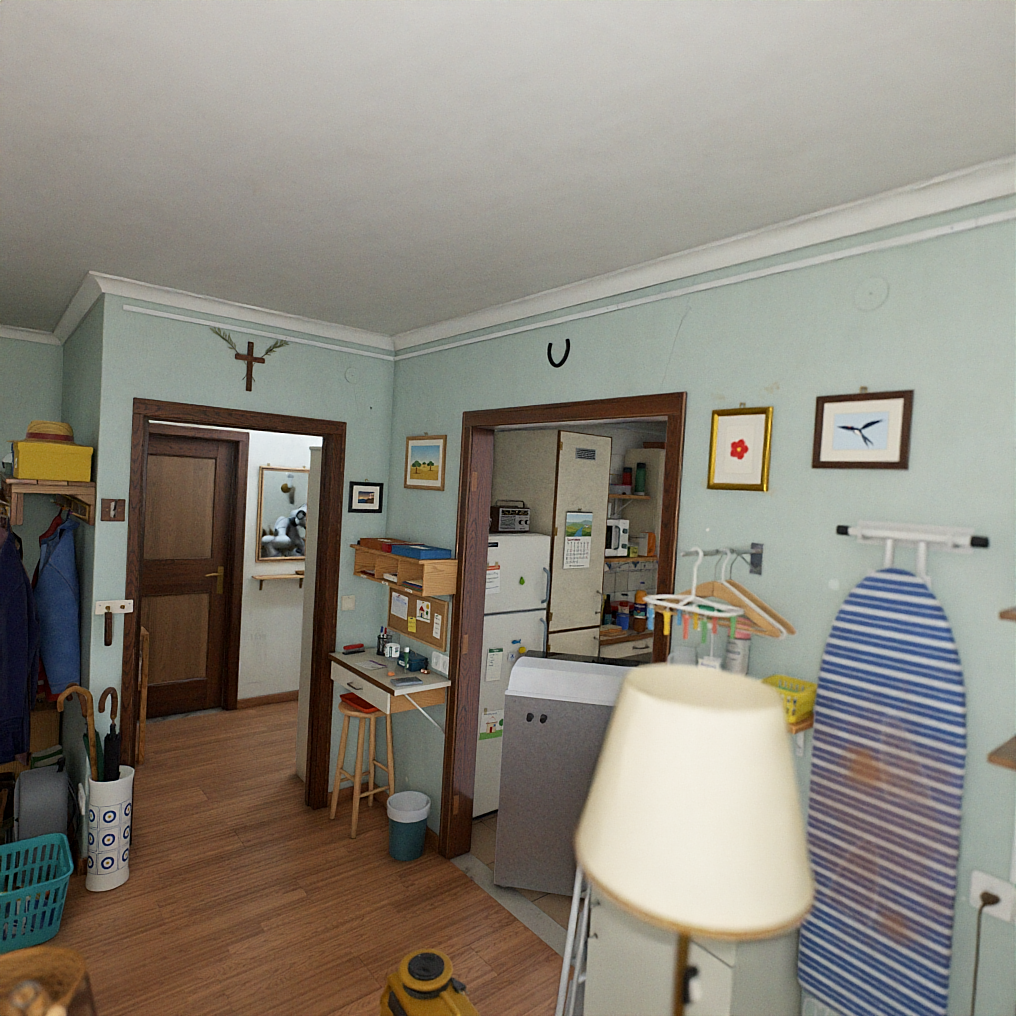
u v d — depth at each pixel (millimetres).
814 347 1818
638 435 5053
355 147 1558
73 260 2561
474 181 1697
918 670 1513
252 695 5010
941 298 1580
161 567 4628
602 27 1107
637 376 2306
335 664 3408
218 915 2640
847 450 1734
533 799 2880
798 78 1210
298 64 1255
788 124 1359
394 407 3653
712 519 2055
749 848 824
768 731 866
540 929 2669
